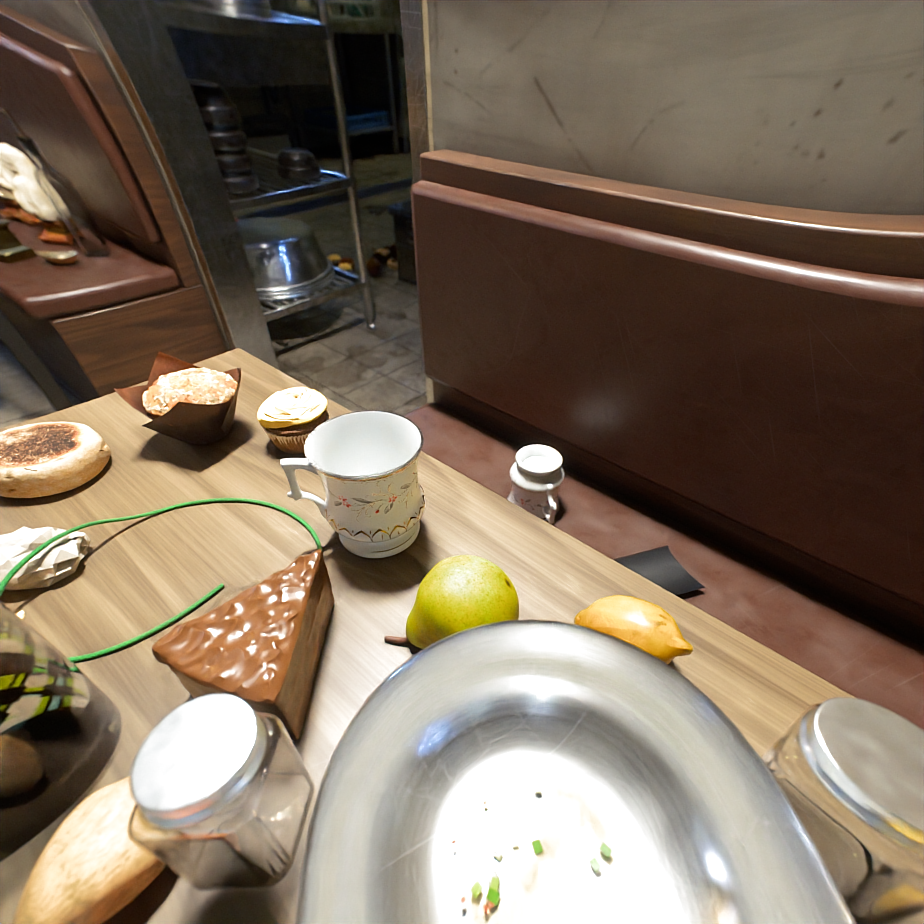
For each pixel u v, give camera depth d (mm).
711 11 564
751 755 254
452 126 806
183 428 517
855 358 537
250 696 286
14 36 1455
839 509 627
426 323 936
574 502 863
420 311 932
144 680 359
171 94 1388
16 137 1506
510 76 713
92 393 1690
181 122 1418
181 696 350
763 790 250
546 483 782
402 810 284
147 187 1488
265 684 288
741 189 606
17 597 411
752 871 255
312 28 1628
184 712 234
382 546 434
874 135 531
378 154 4996
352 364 2072
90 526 463
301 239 1985
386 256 2857
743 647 378
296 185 1844
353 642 379
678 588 716
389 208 2501
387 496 387
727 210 581
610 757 308
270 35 1562
